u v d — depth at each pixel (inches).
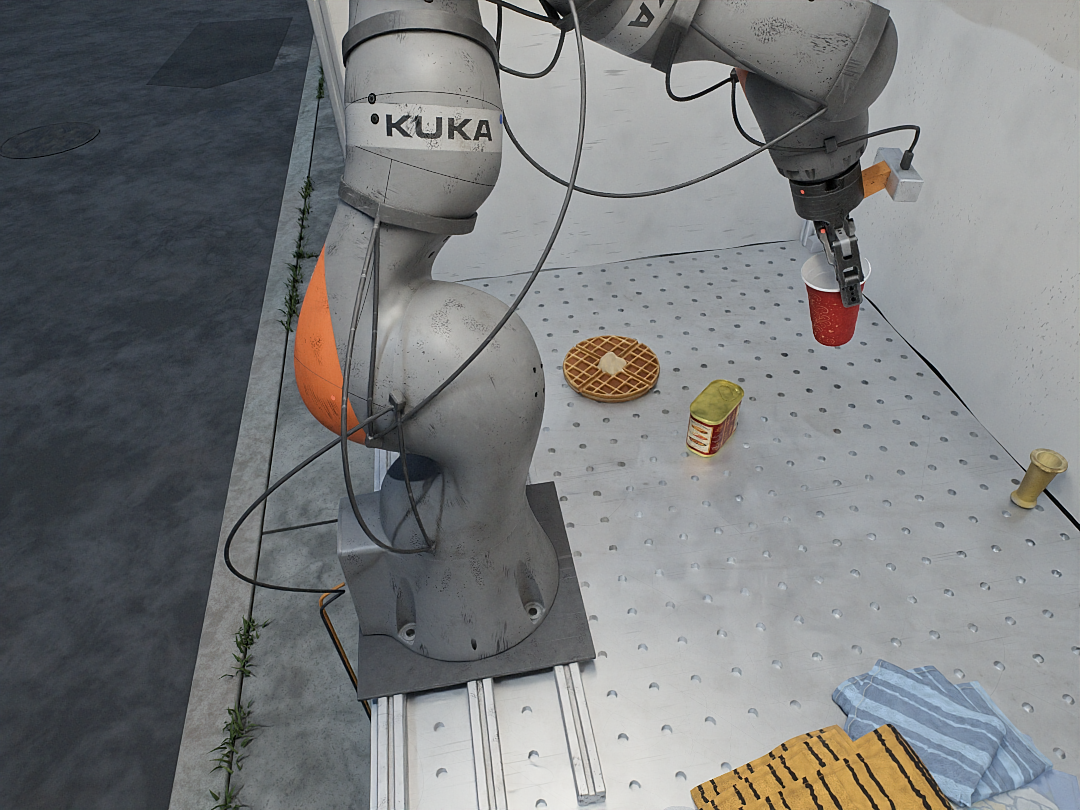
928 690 31.28
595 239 59.99
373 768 31.20
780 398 48.04
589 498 42.16
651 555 38.98
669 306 56.59
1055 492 40.77
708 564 38.40
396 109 21.64
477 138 22.69
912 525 39.80
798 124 27.69
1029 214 39.76
